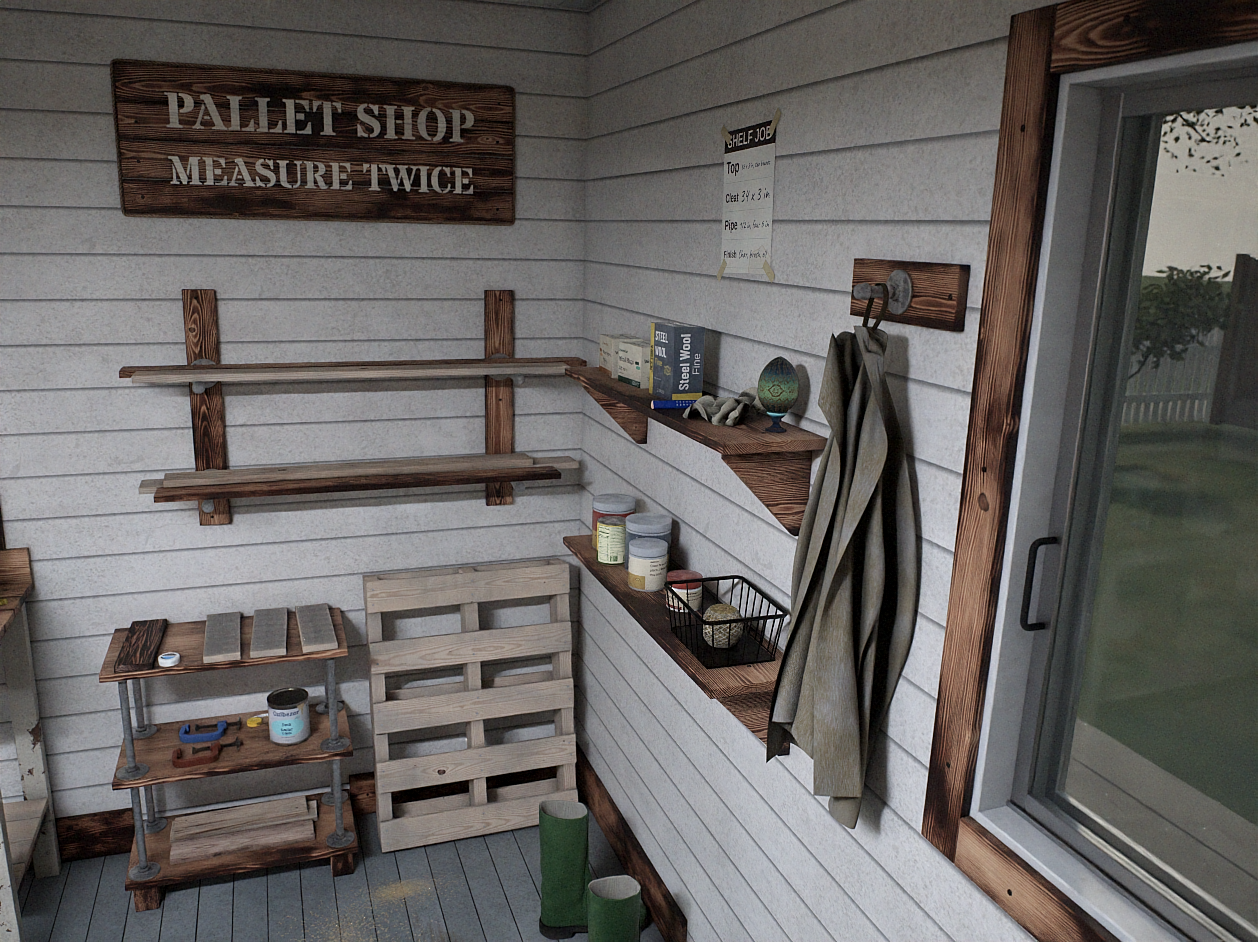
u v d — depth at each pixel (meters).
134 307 2.516
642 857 2.675
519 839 2.962
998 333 1.249
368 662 2.868
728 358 2.031
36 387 2.480
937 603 1.428
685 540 2.301
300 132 2.539
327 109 2.549
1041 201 1.178
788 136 1.749
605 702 2.953
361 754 3.023
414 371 2.561
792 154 1.740
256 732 2.745
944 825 1.409
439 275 2.767
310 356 2.697
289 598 2.833
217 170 2.493
